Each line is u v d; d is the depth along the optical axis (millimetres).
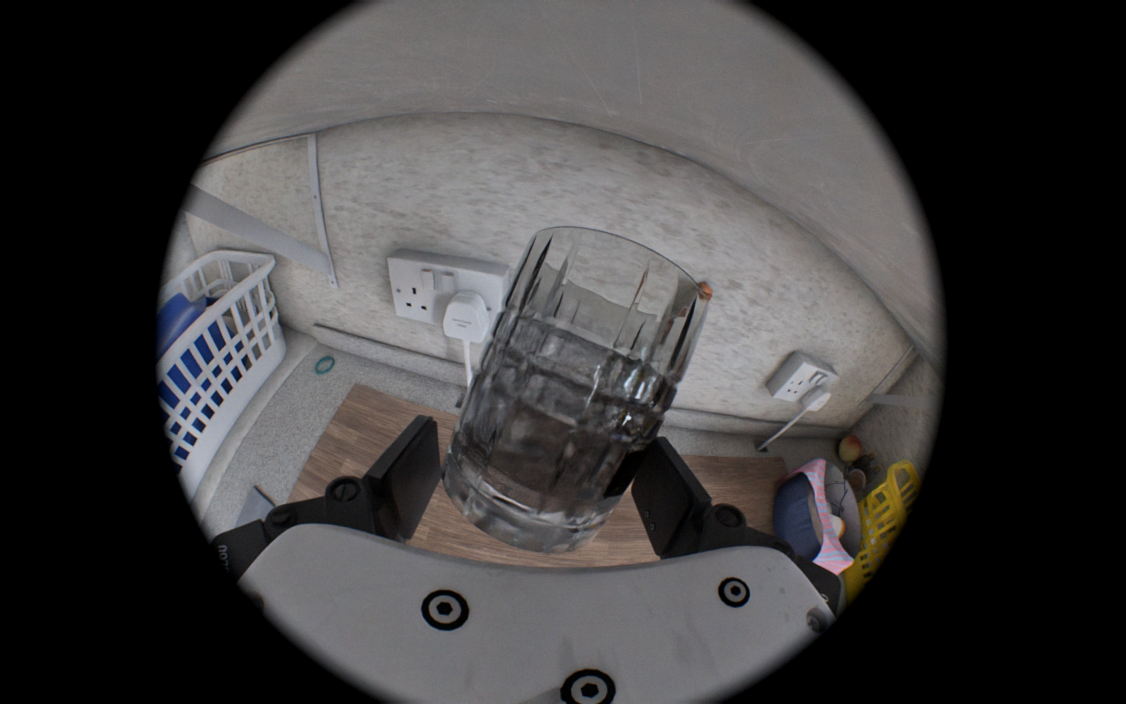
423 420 85
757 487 343
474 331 278
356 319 360
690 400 398
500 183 222
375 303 334
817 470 268
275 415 265
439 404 379
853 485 310
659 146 167
